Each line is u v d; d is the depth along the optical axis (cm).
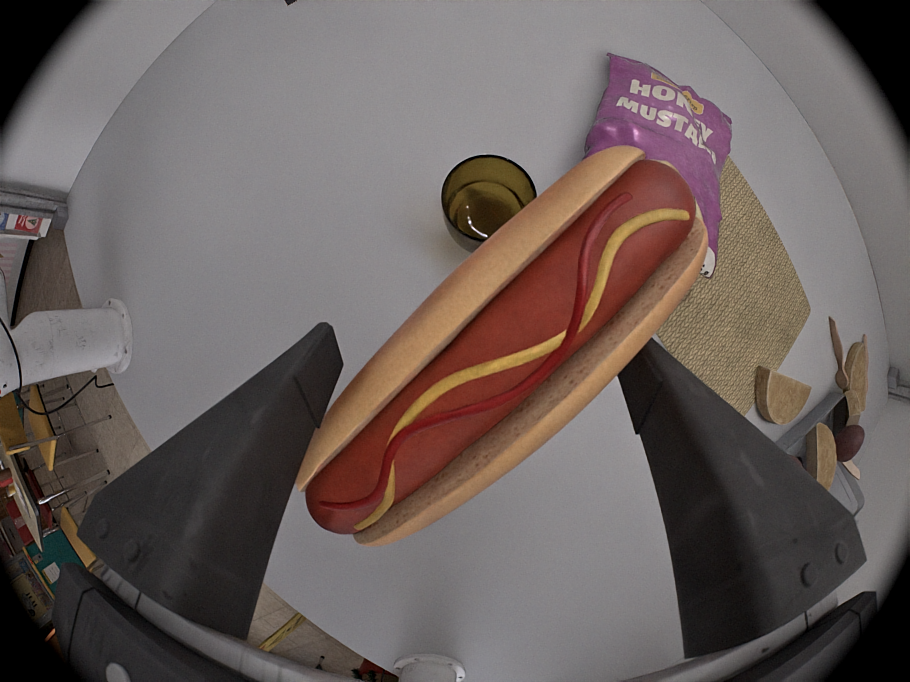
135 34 21.8
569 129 32.2
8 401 55.4
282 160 33.8
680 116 24.1
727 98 29.7
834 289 31.5
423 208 33.9
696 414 5.8
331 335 9.6
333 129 33.2
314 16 31.1
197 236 35.1
